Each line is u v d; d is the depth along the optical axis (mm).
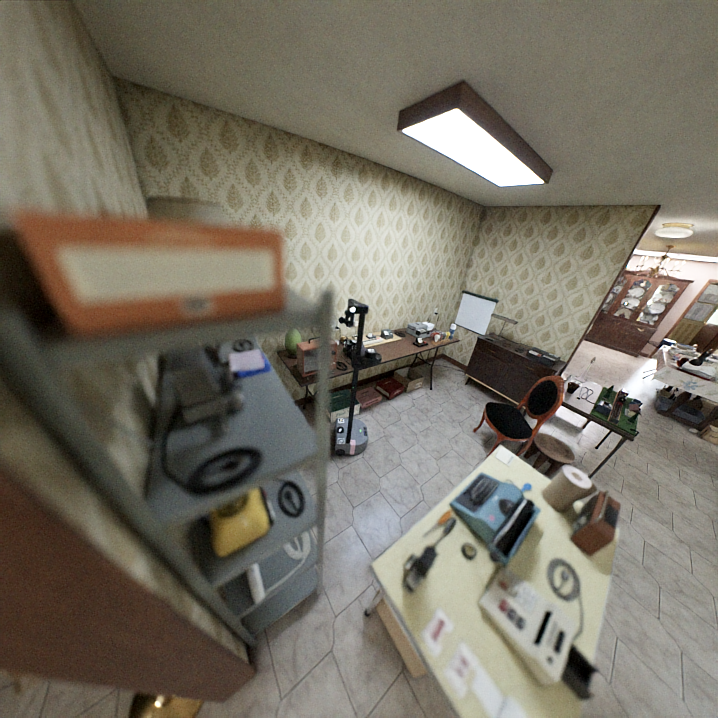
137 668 394
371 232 2138
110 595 283
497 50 663
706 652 1047
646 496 1871
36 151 326
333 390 2804
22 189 283
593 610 690
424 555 680
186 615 472
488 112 941
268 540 688
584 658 555
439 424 2532
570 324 2450
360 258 2202
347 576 1267
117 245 229
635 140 991
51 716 755
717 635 1105
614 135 985
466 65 739
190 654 489
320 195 1725
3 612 212
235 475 492
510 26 582
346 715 844
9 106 283
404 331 2926
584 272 2258
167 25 680
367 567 1315
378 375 3198
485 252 3069
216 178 1325
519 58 679
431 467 2014
